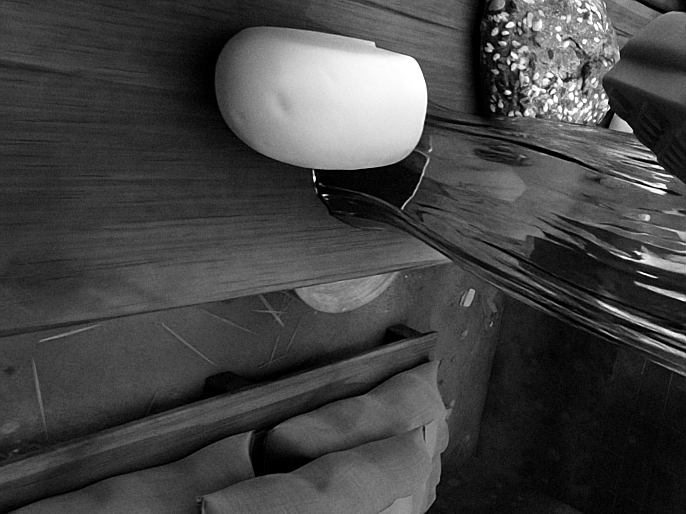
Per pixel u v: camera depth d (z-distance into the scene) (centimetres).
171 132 23.4
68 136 20.9
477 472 219.7
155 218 23.7
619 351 203.3
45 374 111.9
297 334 152.6
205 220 25.2
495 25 33.7
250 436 132.6
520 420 219.1
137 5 21.5
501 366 220.7
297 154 22.0
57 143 20.7
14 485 103.6
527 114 35.4
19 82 19.5
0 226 20.1
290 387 142.5
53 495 108.7
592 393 207.5
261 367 146.6
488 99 35.2
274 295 144.7
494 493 212.0
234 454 124.9
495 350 221.2
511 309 217.6
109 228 22.5
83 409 118.4
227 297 26.8
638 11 48.1
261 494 113.6
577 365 209.0
